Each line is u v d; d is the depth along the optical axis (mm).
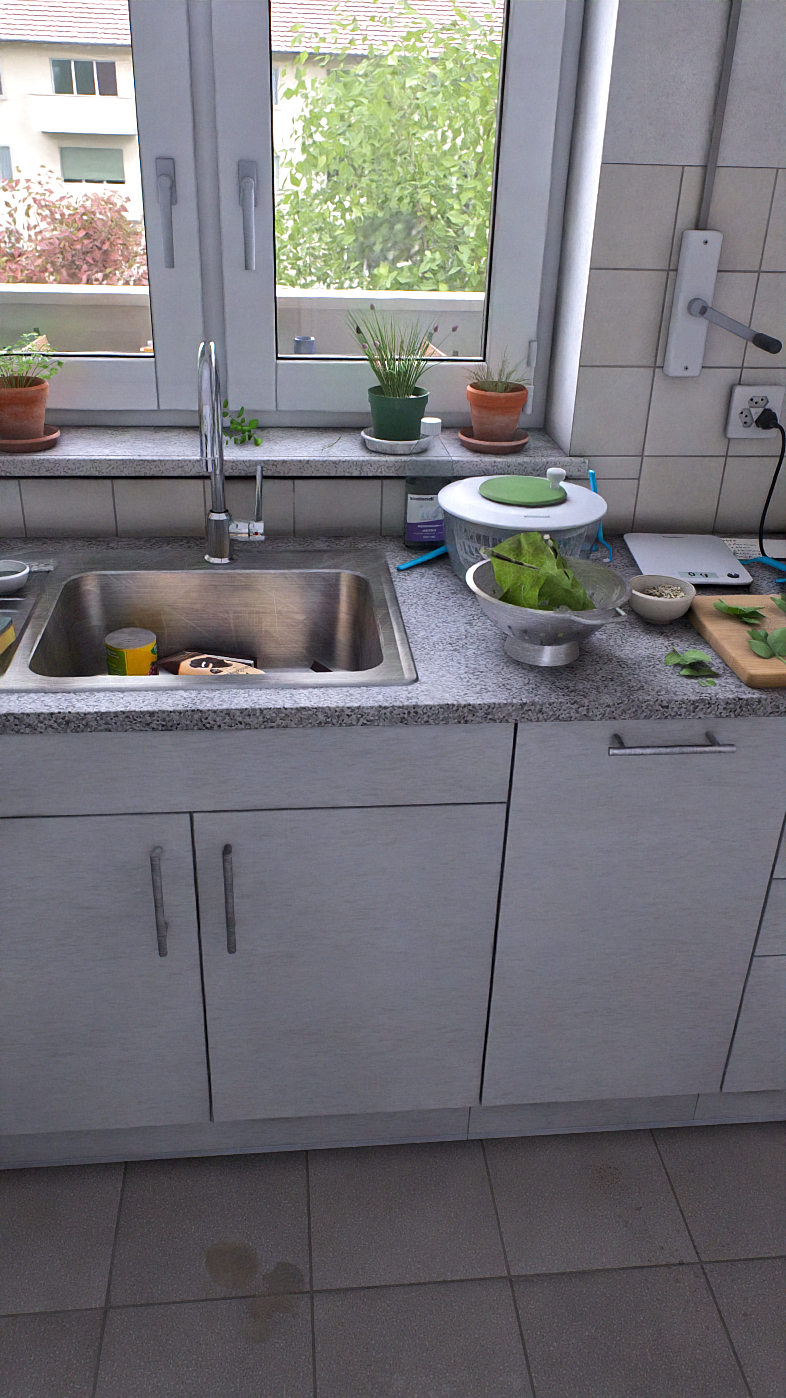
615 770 1454
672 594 1567
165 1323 1562
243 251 1801
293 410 1932
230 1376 1499
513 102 1738
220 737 1370
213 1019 1590
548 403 1977
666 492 1894
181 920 1500
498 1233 1703
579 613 1344
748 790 1491
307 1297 1602
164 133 1710
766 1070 1759
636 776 1462
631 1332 1570
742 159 1654
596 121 1654
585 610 1352
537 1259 1666
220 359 1898
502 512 1589
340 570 1721
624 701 1359
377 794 1434
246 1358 1521
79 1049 1592
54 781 1376
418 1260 1659
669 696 1370
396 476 1854
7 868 1431
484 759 1425
